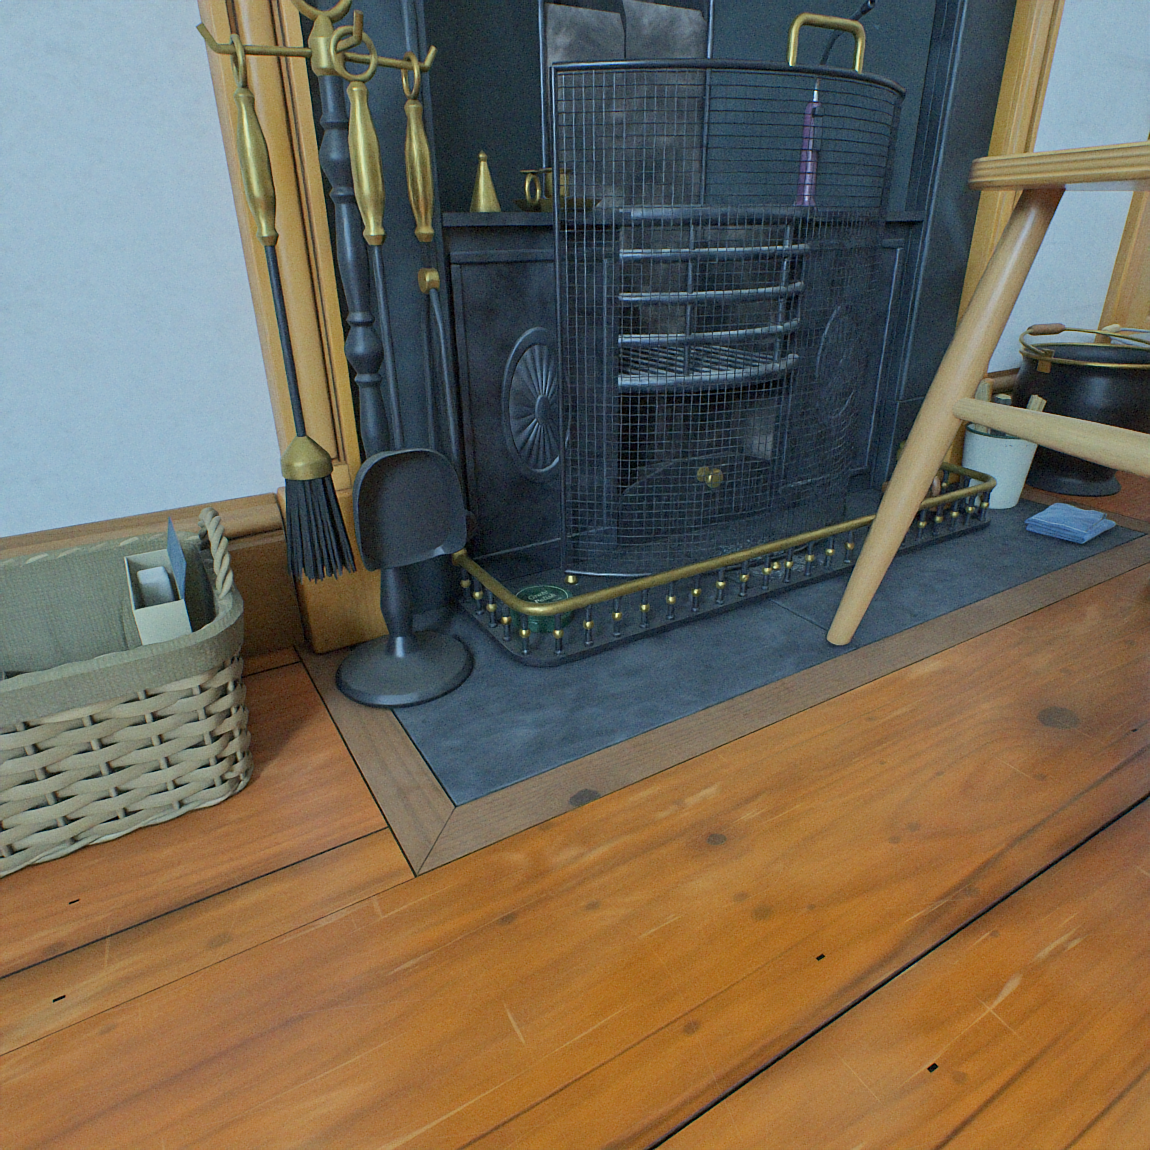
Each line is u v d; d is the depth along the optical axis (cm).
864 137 108.4
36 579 65.7
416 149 59.7
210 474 73.9
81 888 52.3
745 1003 44.2
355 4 64.9
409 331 77.0
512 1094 39.7
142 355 67.5
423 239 62.8
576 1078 40.4
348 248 59.6
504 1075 40.6
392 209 72.1
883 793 60.2
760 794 60.3
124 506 71.0
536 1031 42.8
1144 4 120.5
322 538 65.9
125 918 50.0
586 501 91.0
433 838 56.2
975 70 104.3
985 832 56.3
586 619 77.9
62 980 45.9
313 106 65.9
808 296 106.2
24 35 56.5
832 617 86.8
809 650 80.2
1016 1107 38.8
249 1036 42.7
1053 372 117.7
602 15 98.1
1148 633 82.9
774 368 99.3
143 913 50.4
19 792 51.0
